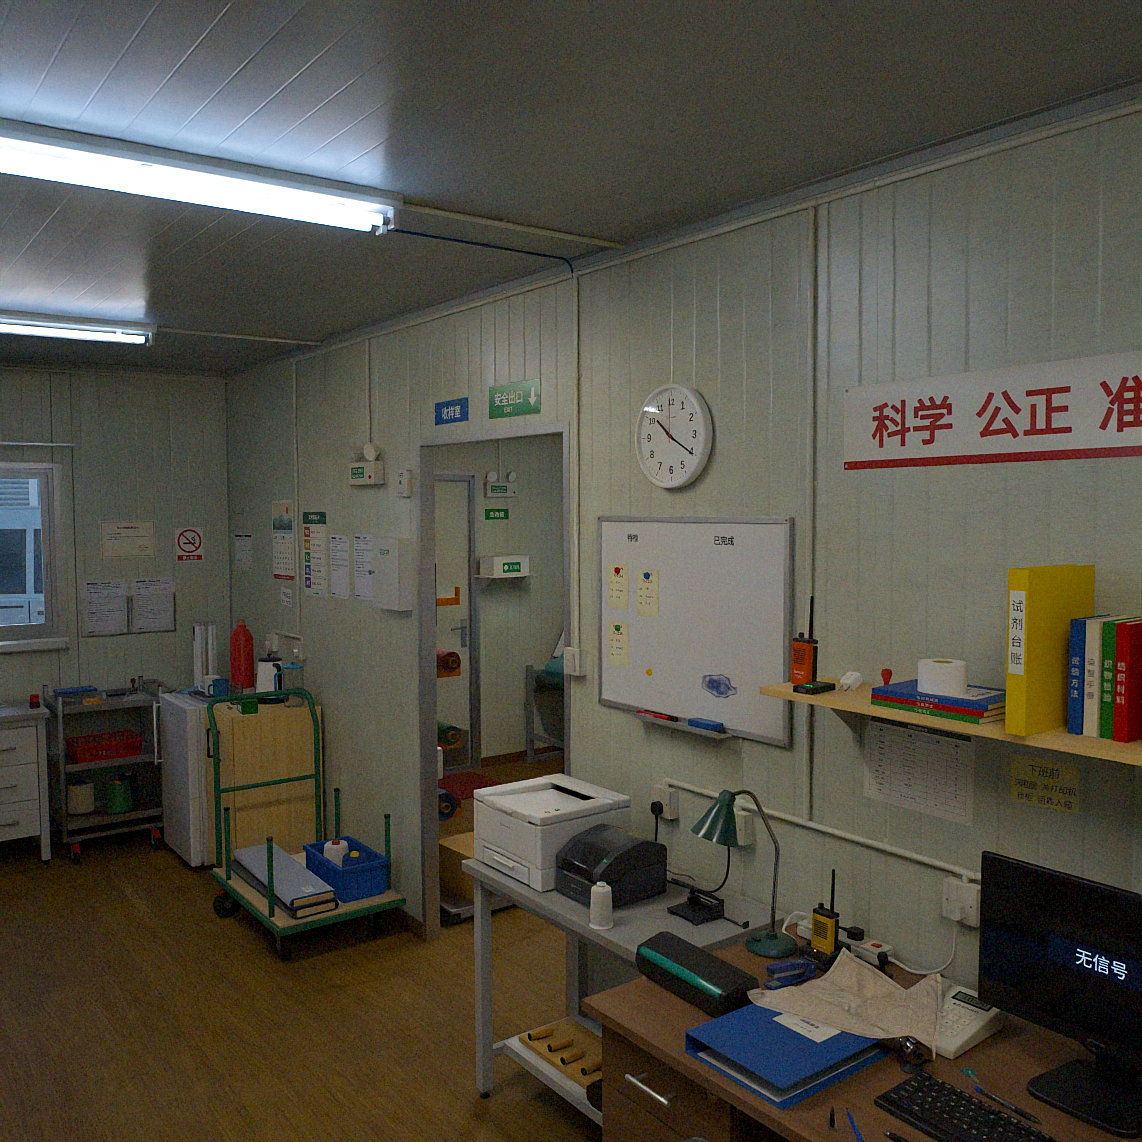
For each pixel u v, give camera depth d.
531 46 1.803
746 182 2.573
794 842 2.716
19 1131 3.020
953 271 2.279
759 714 2.783
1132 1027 1.804
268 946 4.330
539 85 1.971
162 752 5.517
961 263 2.263
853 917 2.569
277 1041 3.551
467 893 4.666
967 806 2.301
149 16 1.676
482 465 7.219
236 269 3.478
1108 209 2.003
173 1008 3.785
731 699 2.865
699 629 2.957
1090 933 1.860
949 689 2.145
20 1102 3.170
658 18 1.698
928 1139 1.754
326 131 2.205
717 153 2.357
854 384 2.506
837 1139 1.758
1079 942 1.877
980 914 2.038
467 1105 3.167
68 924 4.553
